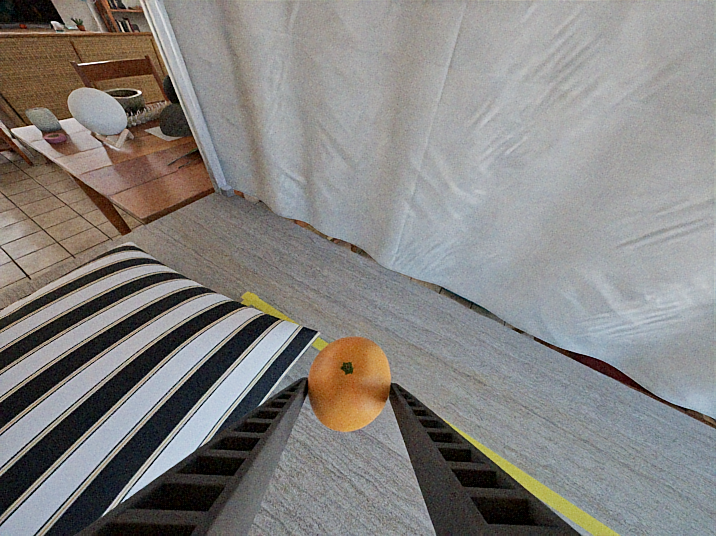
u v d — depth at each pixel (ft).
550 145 1.115
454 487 0.193
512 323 1.800
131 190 2.610
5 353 0.988
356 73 1.333
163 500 0.177
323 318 1.714
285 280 1.909
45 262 4.823
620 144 1.005
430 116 1.242
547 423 1.389
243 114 1.964
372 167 1.653
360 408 0.400
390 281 1.994
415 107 1.256
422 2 1.025
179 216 2.307
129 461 0.846
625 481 1.243
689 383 1.404
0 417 0.845
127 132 3.160
